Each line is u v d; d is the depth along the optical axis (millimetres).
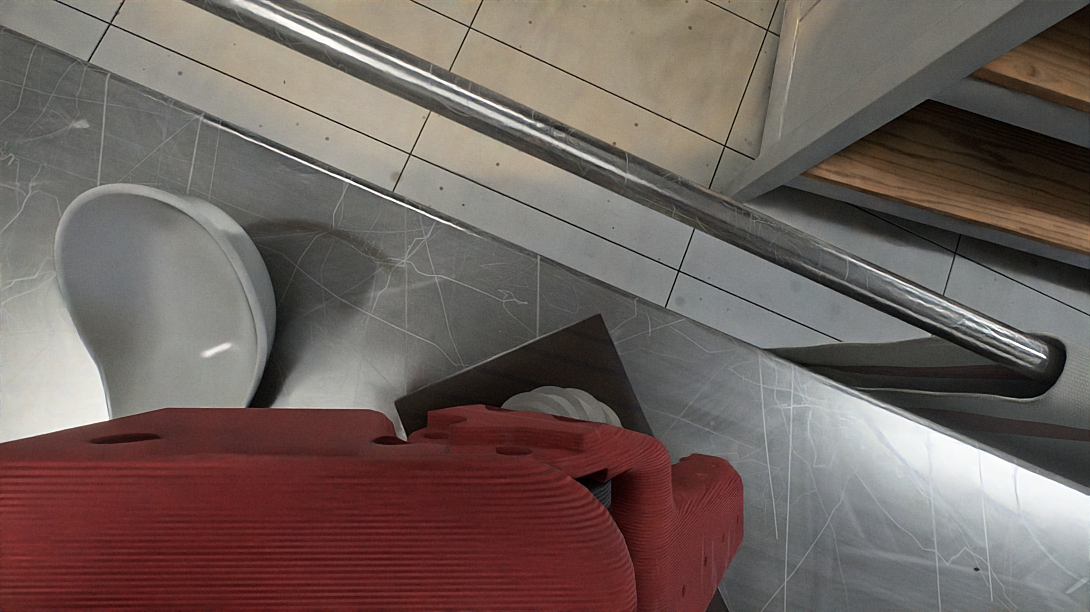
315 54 182
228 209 154
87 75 152
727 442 169
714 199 192
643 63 1140
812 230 1159
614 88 1124
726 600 164
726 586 164
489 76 1086
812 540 170
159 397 141
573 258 1073
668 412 167
